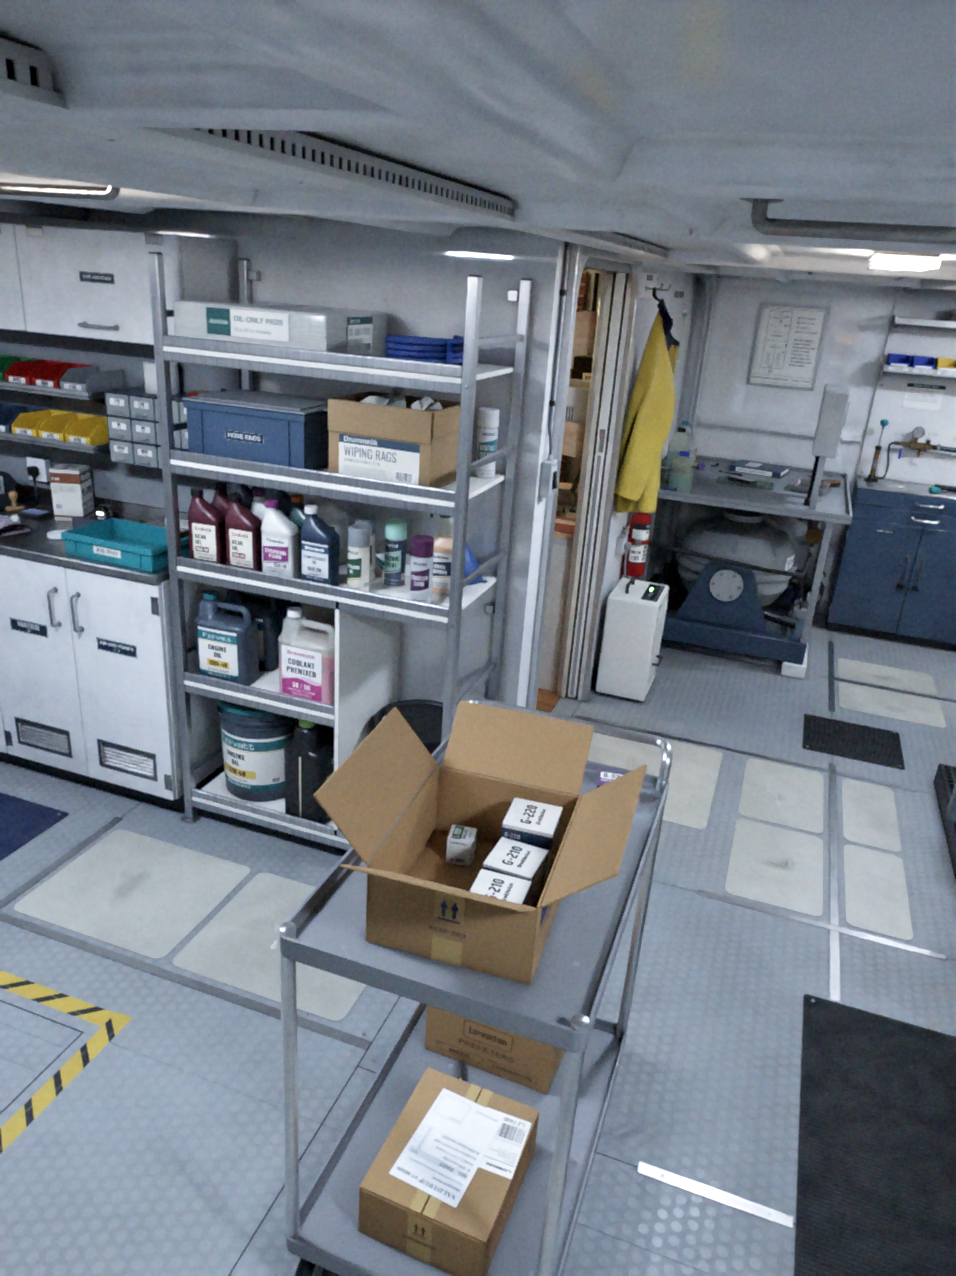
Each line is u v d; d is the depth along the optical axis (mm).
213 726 3236
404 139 952
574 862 1360
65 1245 1775
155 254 2447
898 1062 2342
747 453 5484
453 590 2482
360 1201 1655
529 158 693
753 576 4641
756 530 4883
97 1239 1790
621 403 3723
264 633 2984
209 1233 1816
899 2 411
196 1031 2287
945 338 4915
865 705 4410
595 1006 1294
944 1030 2460
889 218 1438
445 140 938
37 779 3314
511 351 2666
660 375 3797
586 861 1337
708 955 2675
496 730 1672
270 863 2944
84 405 3241
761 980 2592
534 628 3088
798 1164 2046
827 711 4320
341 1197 1747
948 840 3309
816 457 4431
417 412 2407
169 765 3040
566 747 1637
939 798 3580
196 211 2836
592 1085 2030
